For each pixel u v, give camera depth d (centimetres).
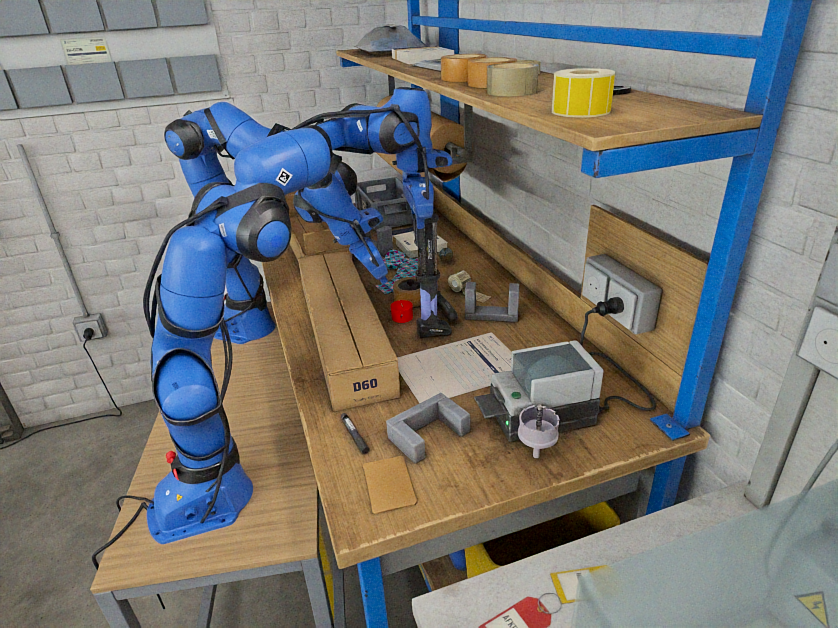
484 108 108.7
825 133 85.8
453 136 167.9
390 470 111.5
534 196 174.0
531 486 106.9
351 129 124.3
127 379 270.4
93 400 269.6
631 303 119.0
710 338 107.0
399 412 127.4
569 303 154.7
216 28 216.7
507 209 192.6
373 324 140.4
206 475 115.4
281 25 223.8
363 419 125.8
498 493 105.7
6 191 218.3
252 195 99.0
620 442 116.0
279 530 117.5
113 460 243.2
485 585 92.8
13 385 253.4
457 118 216.4
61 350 253.4
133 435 256.8
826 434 89.0
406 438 112.7
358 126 122.6
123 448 249.6
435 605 90.2
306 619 177.3
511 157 183.1
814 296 84.6
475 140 206.4
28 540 208.5
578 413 117.3
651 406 125.4
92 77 207.9
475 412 126.2
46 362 253.6
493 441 117.9
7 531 212.5
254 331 183.0
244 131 142.2
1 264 229.4
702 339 108.2
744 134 87.0
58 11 196.0
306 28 227.2
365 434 121.5
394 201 221.1
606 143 79.4
